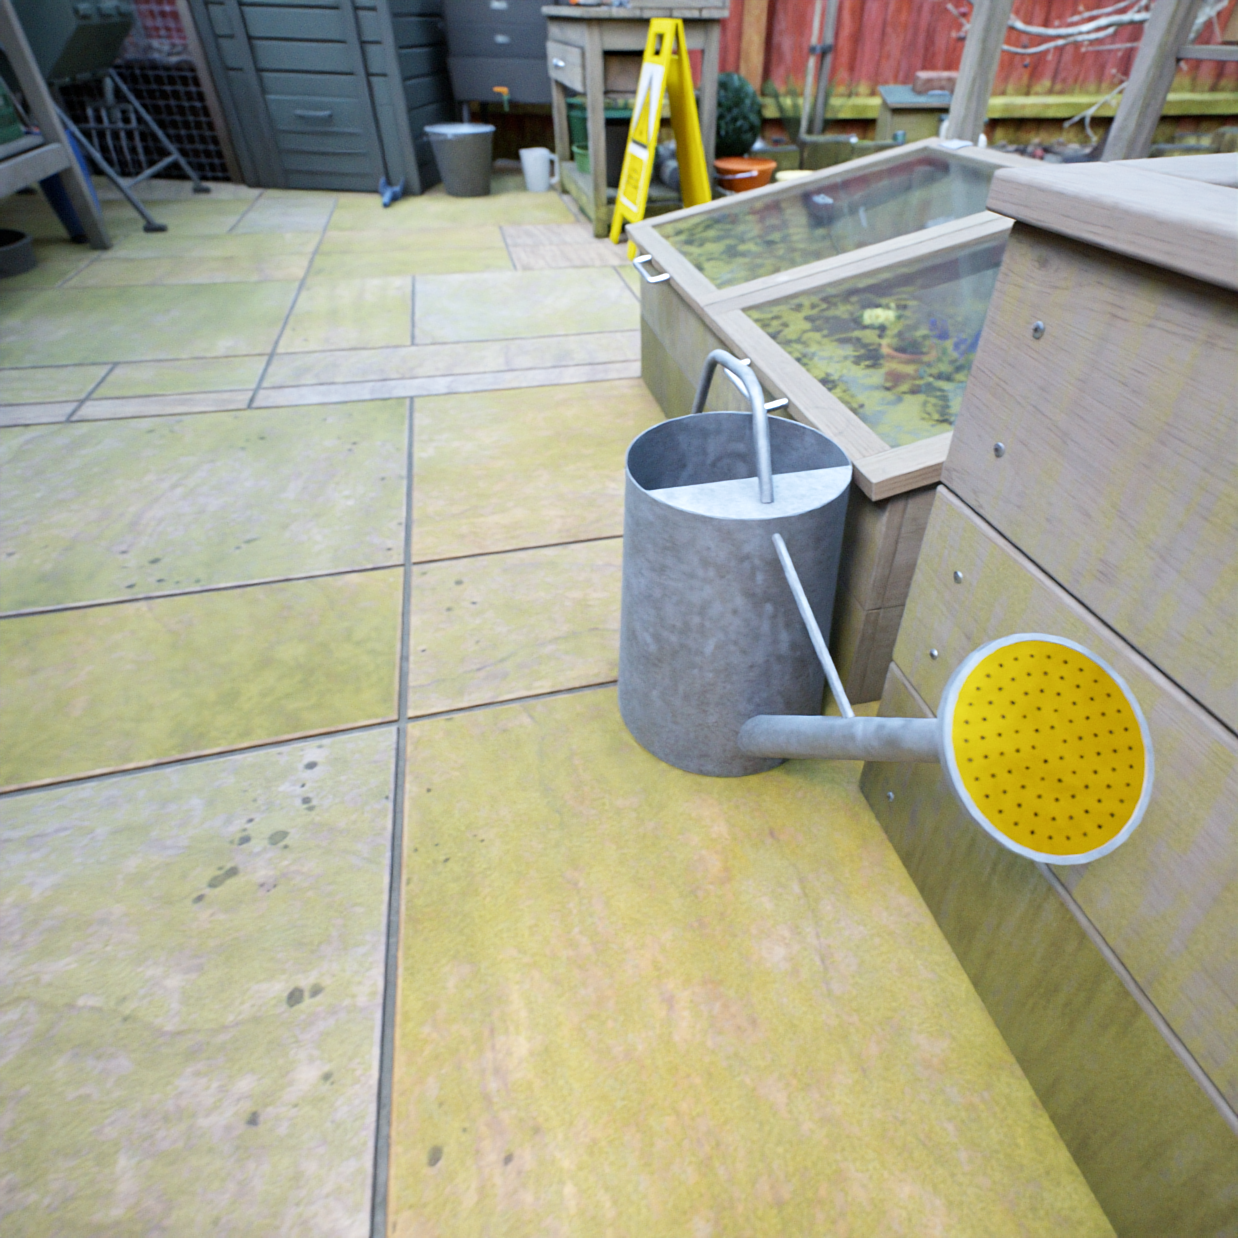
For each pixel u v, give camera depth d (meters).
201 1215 0.487
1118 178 0.397
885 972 0.604
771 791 0.741
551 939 0.623
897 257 1.039
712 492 0.615
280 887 0.659
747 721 0.707
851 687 0.816
